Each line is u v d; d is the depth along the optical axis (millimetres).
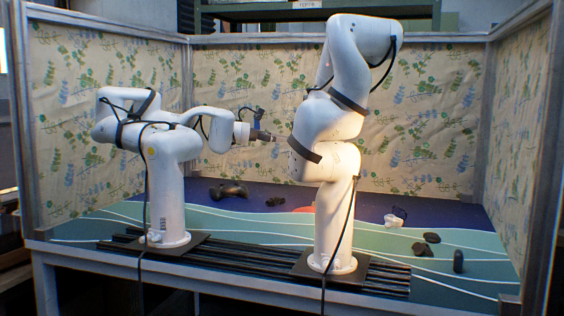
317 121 911
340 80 917
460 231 1415
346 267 1038
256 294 1073
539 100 1007
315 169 964
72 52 1402
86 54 1462
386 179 1881
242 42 1936
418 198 1817
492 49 1646
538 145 846
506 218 1273
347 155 994
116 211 1557
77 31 1415
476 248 1268
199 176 2132
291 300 1046
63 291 1869
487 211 1609
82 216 1492
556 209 829
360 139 1887
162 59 1894
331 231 1018
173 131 1175
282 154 2008
